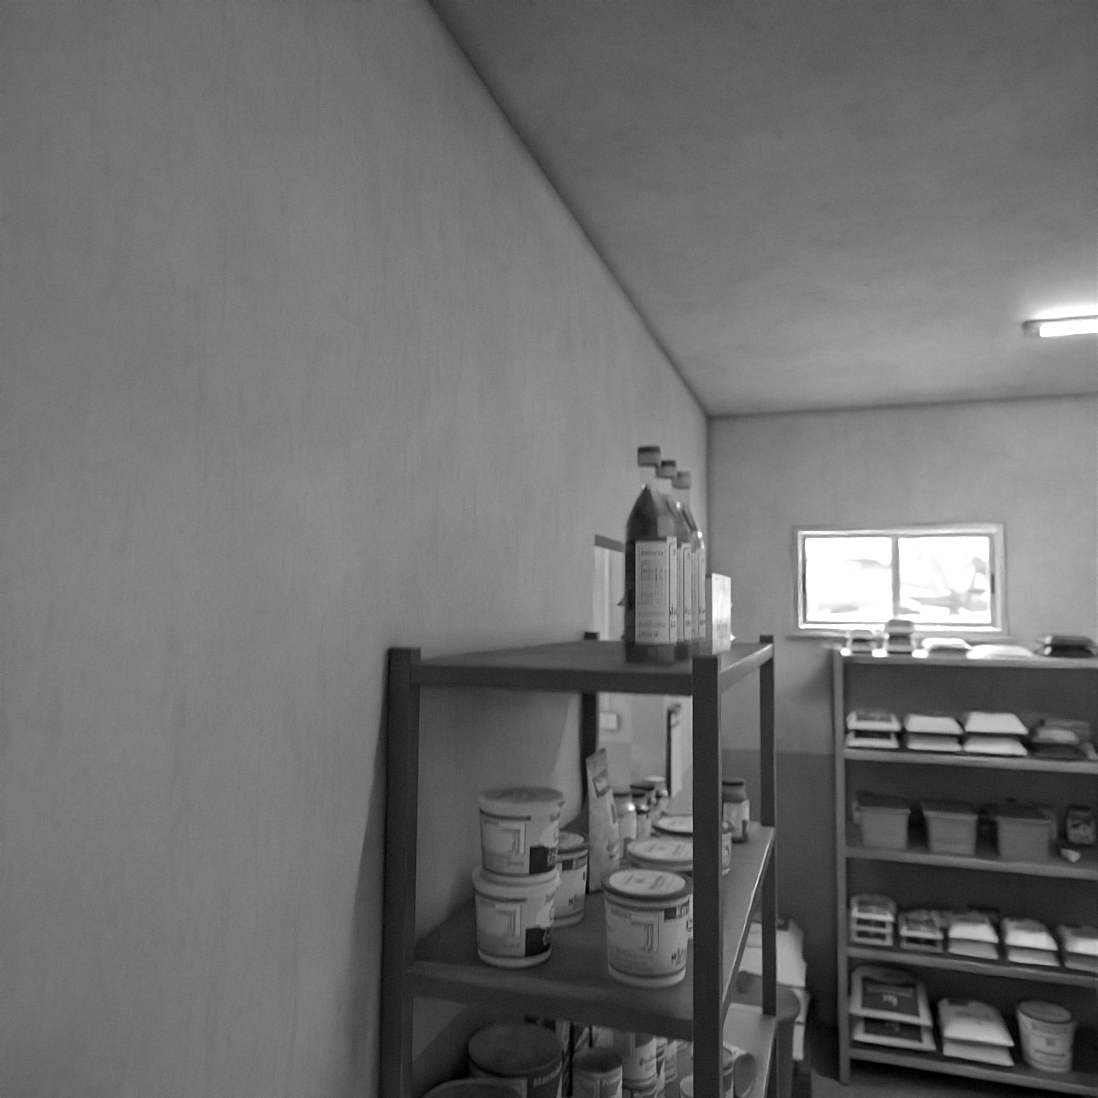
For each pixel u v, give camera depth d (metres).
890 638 3.513
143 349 0.777
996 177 1.868
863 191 1.936
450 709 1.382
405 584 1.244
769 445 4.115
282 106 0.980
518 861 1.173
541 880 1.185
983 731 3.362
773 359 3.245
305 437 1.013
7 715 0.645
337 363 1.081
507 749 1.618
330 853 1.051
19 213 0.660
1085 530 3.673
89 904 0.713
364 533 1.137
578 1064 1.247
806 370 3.390
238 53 0.908
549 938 1.200
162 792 0.792
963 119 1.648
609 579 4.314
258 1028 0.917
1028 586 3.725
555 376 1.928
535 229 1.812
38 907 0.668
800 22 1.381
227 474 0.882
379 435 1.178
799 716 3.981
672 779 3.127
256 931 0.916
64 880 0.690
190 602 0.829
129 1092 0.750
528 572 1.741
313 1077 1.011
